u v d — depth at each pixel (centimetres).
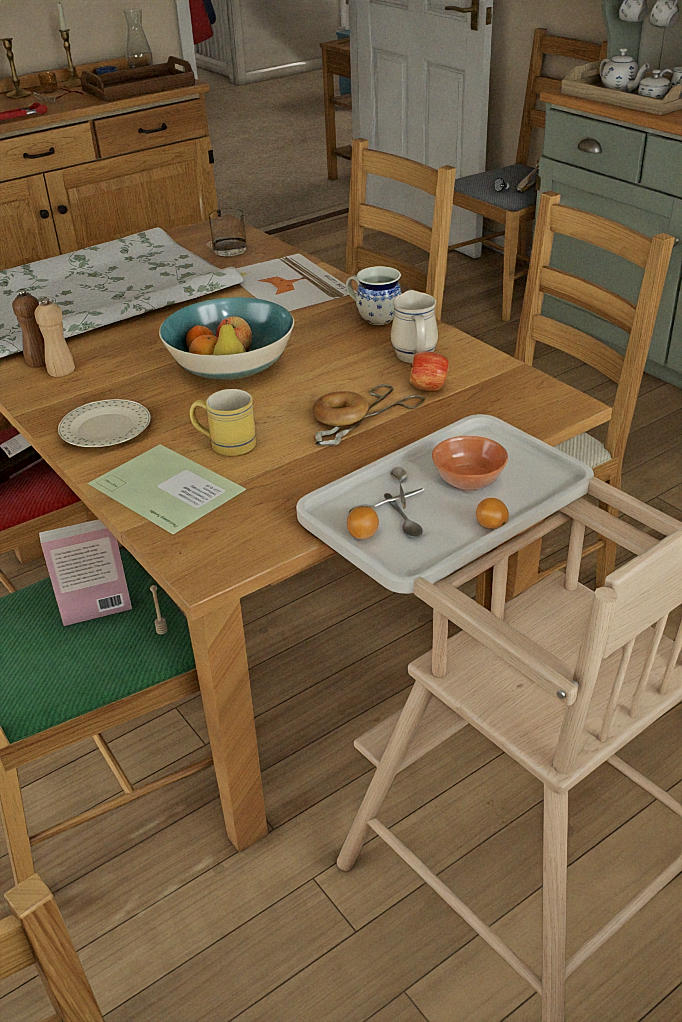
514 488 161.5
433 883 169.3
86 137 351.1
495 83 408.9
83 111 345.2
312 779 210.1
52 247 362.2
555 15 371.4
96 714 170.4
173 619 185.5
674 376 338.4
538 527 158.1
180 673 176.1
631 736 143.4
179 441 180.1
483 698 149.2
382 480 164.9
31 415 189.9
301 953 178.6
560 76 380.3
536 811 201.4
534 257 232.0
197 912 186.0
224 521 159.6
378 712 224.6
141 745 219.5
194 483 168.4
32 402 194.0
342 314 221.2
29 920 84.0
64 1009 90.3
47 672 175.1
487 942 161.4
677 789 204.4
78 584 180.5
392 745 166.6
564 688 122.9
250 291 233.3
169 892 189.7
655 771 208.3
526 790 205.6
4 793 169.0
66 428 182.5
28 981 176.4
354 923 183.0
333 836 198.4
